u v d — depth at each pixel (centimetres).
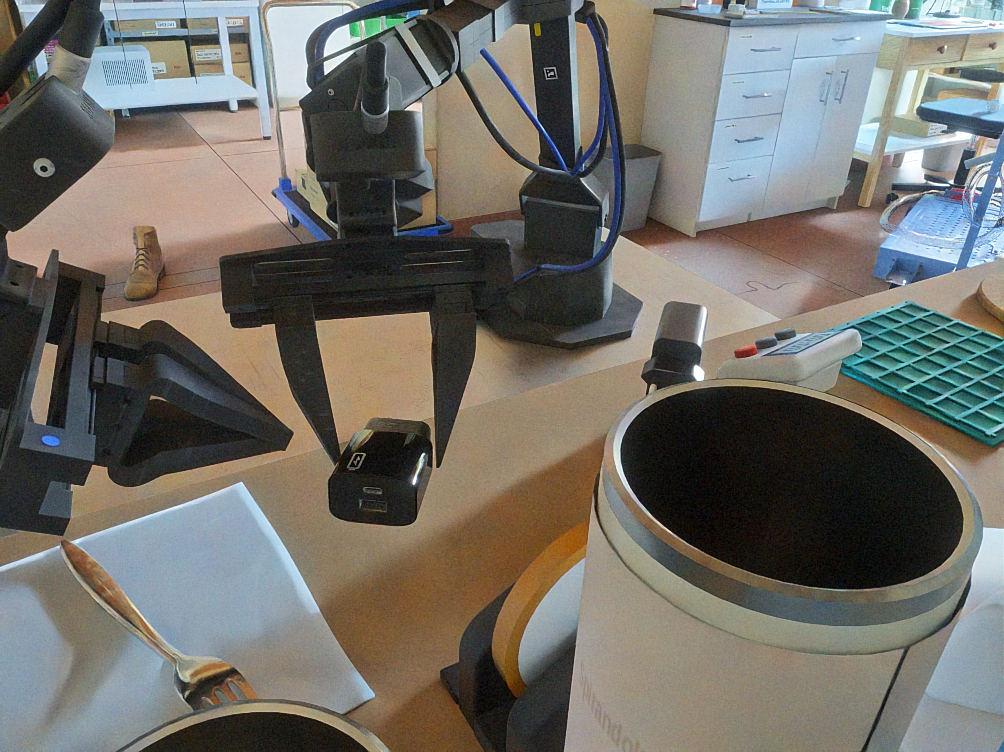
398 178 37.0
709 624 14.0
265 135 453.2
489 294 44.3
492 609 32.0
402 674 36.0
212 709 17.6
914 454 17.1
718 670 14.3
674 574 14.2
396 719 34.0
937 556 16.3
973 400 57.9
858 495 18.8
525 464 50.1
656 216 350.6
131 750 16.8
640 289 106.1
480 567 42.1
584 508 46.5
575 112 82.0
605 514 16.0
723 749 15.1
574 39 76.4
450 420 40.2
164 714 33.7
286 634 37.4
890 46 345.6
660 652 15.0
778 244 328.9
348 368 85.5
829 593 13.0
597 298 94.0
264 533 43.5
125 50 439.0
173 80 479.6
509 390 82.5
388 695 35.0
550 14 63.0
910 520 17.4
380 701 34.7
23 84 492.6
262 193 368.8
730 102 307.1
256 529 43.7
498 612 31.8
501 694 33.0
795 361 53.7
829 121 340.4
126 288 262.2
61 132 25.0
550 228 93.4
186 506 45.2
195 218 336.5
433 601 39.9
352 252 40.2
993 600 18.5
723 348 64.6
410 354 88.6
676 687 15.1
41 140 24.9
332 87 43.5
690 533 21.4
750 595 13.3
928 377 60.1
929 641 13.9
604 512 16.1
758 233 340.0
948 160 431.4
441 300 40.9
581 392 58.0
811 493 19.8
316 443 73.3
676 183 334.4
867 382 59.9
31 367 26.2
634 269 112.2
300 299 39.7
